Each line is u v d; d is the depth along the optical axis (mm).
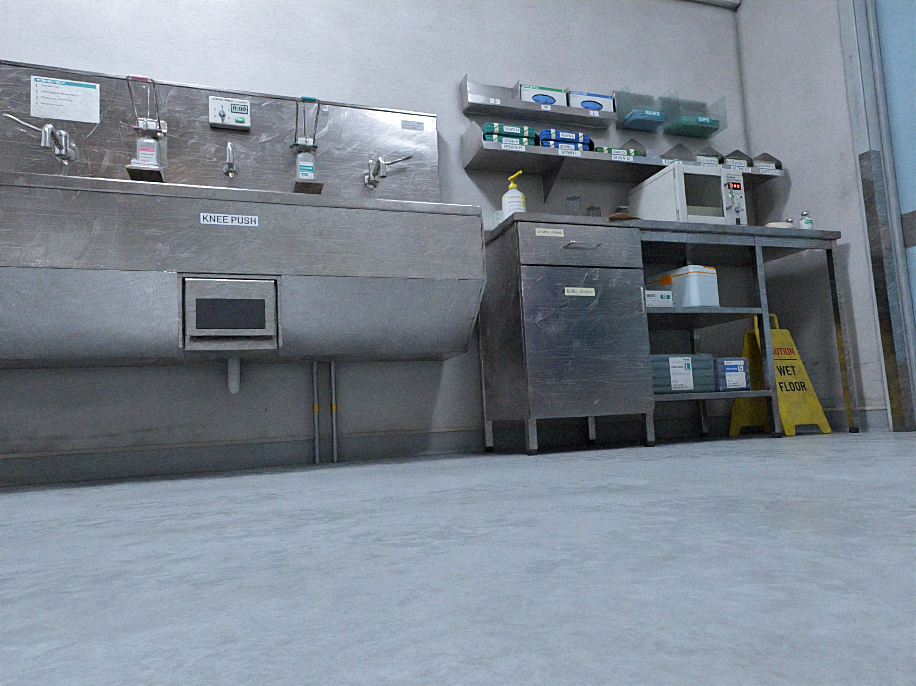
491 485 1296
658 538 673
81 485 1990
